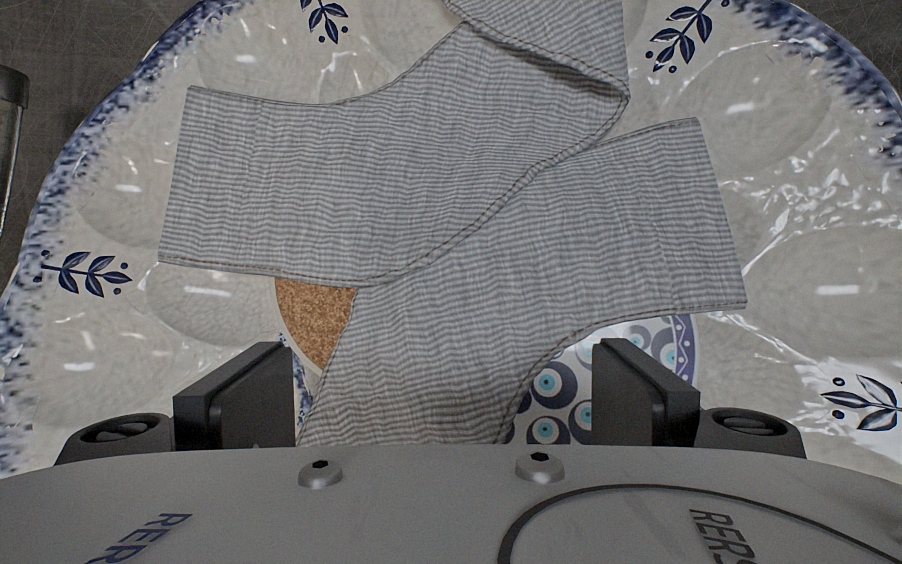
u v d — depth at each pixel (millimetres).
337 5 219
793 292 192
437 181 197
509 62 210
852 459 176
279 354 116
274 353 116
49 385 210
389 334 187
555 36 195
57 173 215
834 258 189
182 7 272
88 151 216
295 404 210
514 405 175
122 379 215
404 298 186
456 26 215
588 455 53
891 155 181
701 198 190
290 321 206
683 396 85
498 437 174
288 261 203
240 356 109
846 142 185
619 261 177
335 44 220
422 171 202
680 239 182
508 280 180
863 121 184
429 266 185
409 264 186
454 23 219
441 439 178
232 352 212
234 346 213
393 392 187
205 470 50
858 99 185
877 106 184
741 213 195
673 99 201
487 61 212
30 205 263
